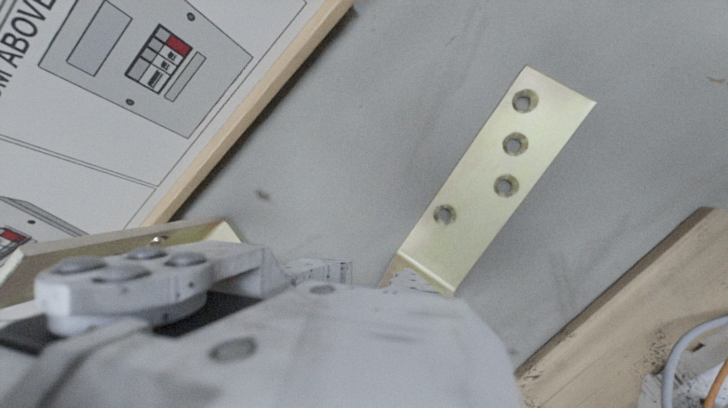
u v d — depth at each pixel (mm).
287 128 198
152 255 53
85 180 177
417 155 180
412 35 175
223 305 52
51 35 130
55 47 133
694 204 151
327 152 193
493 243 174
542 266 169
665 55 149
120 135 169
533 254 170
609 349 155
